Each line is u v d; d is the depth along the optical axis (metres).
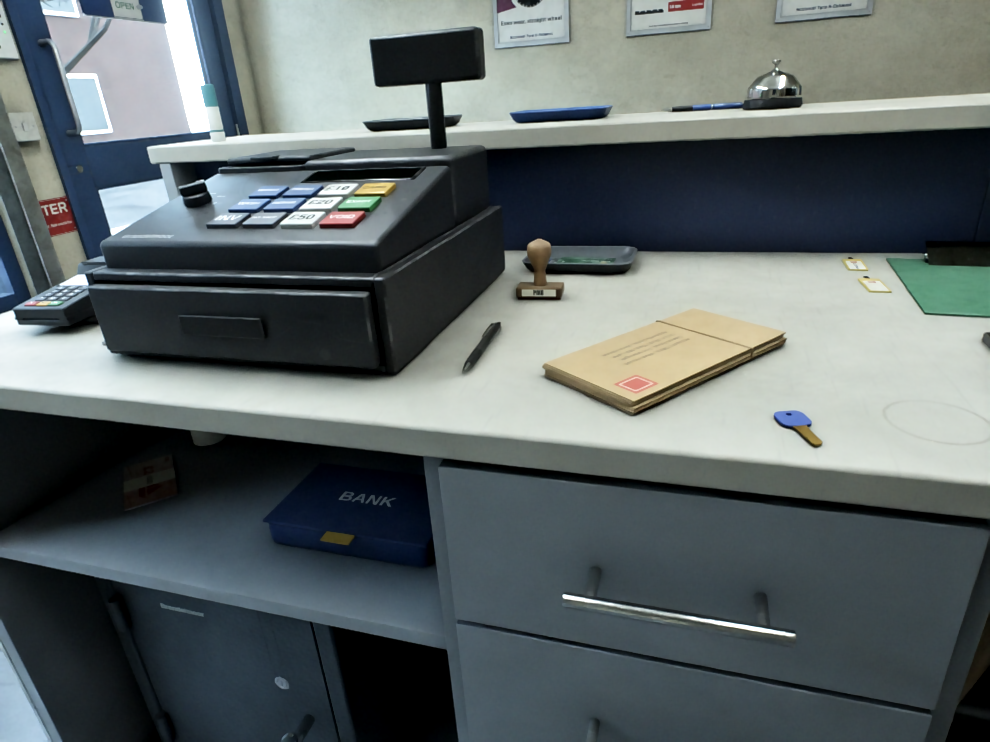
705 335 0.622
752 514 0.460
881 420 0.478
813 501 0.453
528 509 0.519
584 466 0.484
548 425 0.503
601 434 0.485
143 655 1.024
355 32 2.820
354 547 0.785
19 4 1.994
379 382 0.602
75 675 1.025
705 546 0.483
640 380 0.536
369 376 0.617
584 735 0.611
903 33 2.253
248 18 2.938
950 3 2.183
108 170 2.333
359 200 0.660
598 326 0.705
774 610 0.488
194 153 1.118
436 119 0.823
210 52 2.778
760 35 2.381
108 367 0.685
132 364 0.689
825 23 2.308
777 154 0.903
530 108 2.731
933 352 0.585
